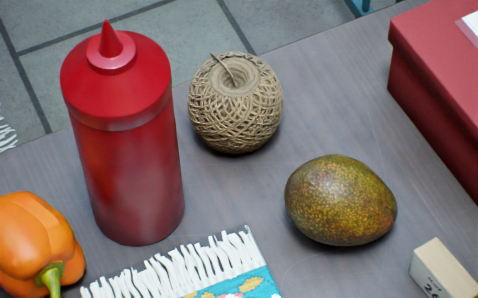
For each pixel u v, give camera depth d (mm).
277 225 937
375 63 1033
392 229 932
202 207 949
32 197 882
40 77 2043
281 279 908
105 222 911
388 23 1060
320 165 879
